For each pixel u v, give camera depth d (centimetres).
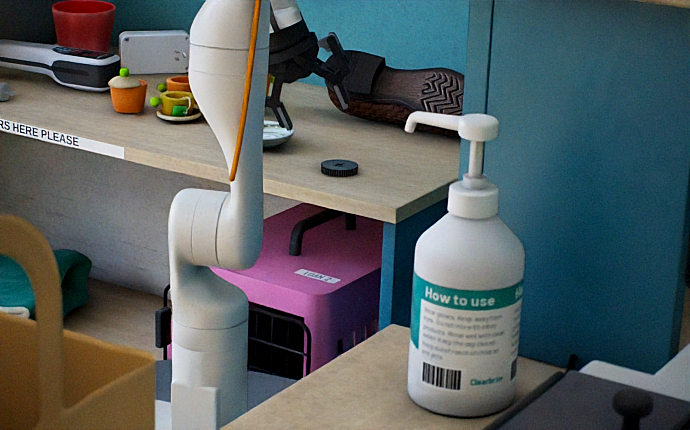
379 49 273.0
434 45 267.4
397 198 225.0
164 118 254.5
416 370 117.7
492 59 121.9
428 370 116.7
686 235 118.2
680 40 113.9
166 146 243.6
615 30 116.2
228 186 294.4
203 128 253.1
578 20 117.5
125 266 312.5
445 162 241.3
